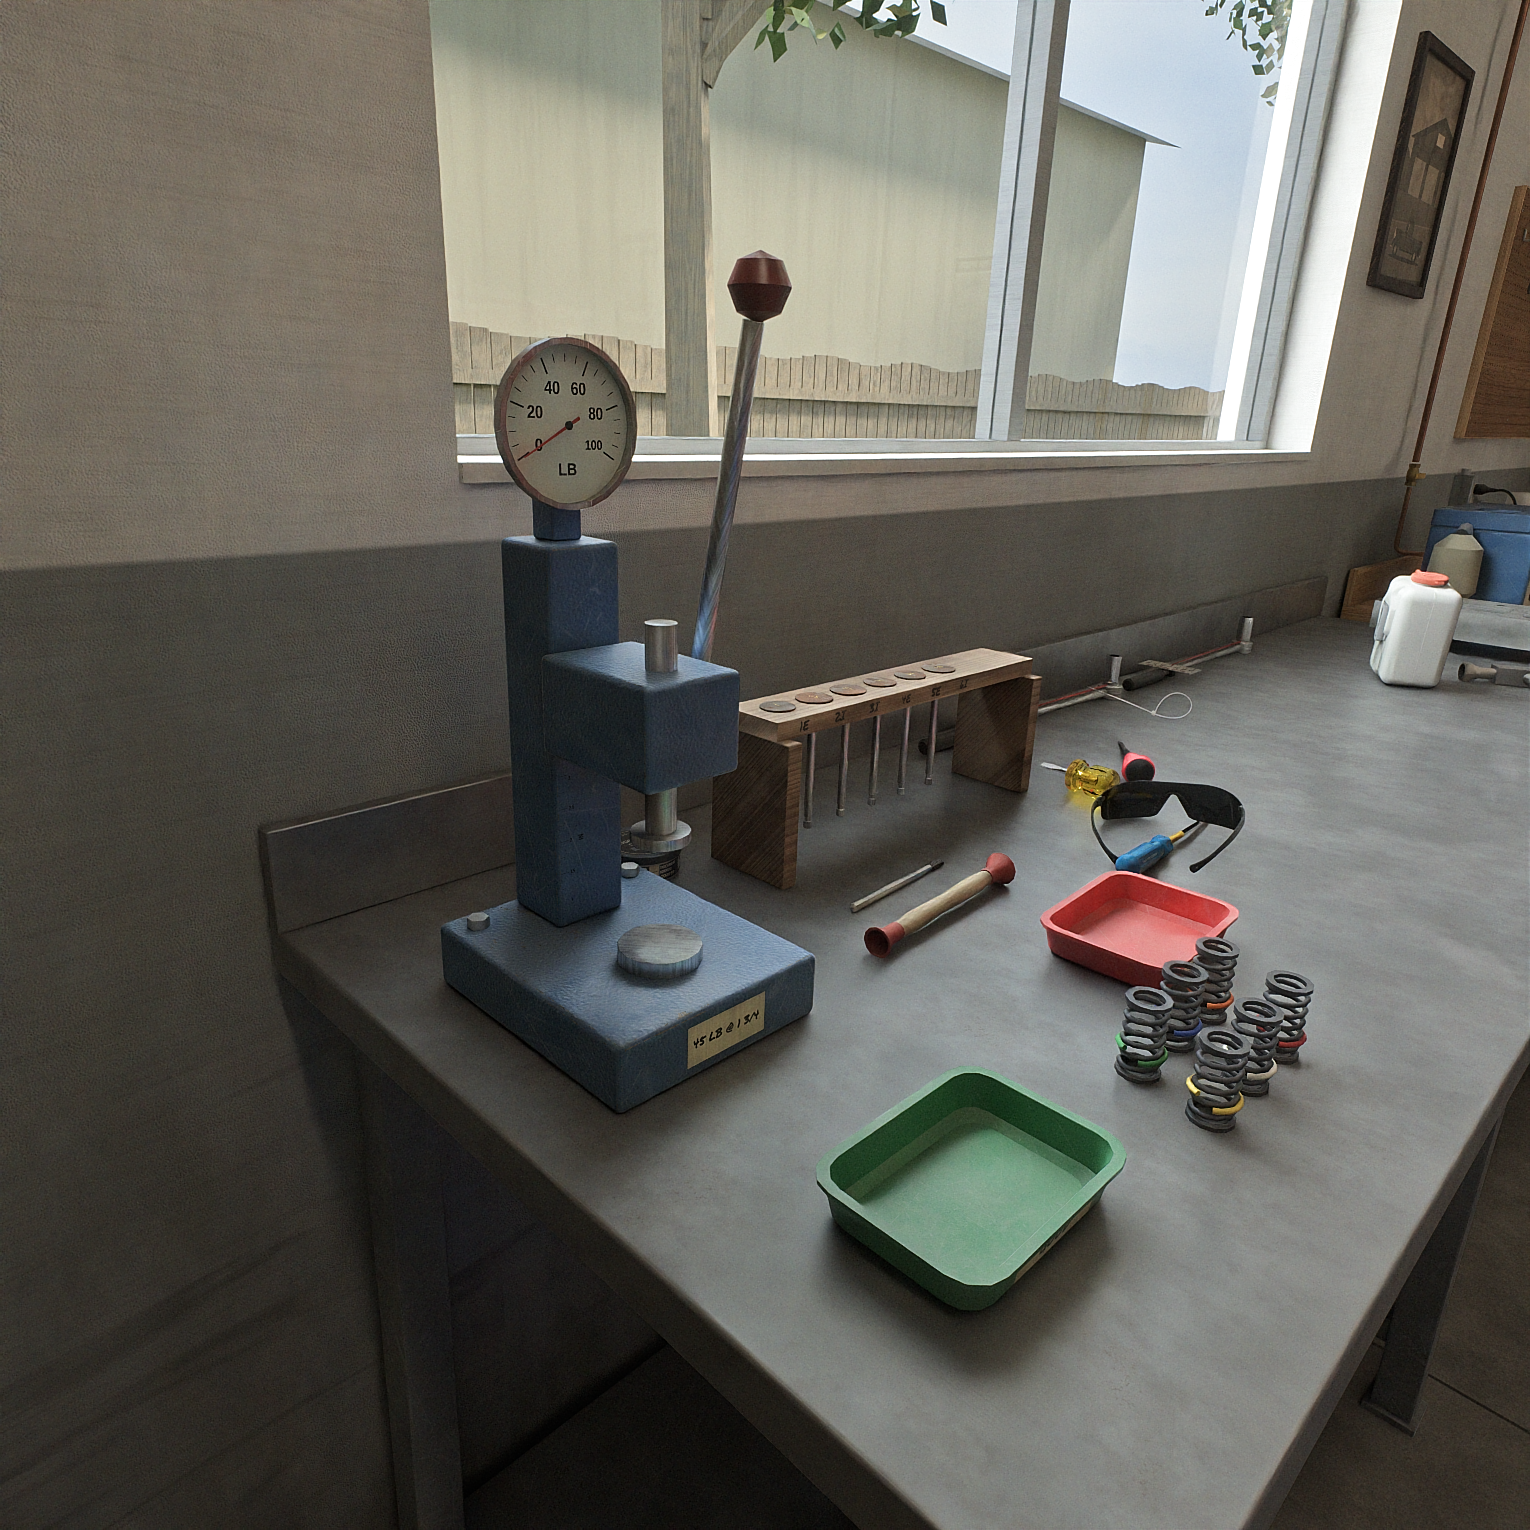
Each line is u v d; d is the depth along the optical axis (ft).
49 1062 2.587
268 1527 3.396
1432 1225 2.063
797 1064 2.342
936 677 3.642
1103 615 5.855
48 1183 2.658
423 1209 3.178
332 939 2.807
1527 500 10.532
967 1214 1.911
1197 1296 1.769
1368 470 8.345
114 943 2.622
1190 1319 1.724
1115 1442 1.514
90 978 2.604
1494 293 9.326
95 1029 2.642
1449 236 8.265
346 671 2.862
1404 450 8.847
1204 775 4.366
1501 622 6.657
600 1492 3.878
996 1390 1.585
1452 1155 2.139
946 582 4.726
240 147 2.394
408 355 2.770
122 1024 2.684
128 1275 2.862
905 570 4.492
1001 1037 2.473
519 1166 2.060
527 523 3.142
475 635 3.111
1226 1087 2.323
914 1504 1.420
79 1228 2.739
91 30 2.167
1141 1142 2.135
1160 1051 2.320
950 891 3.054
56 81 2.147
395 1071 2.420
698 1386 4.298
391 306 2.709
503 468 3.020
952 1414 1.545
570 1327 4.180
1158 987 2.669
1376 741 4.927
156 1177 2.847
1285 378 7.402
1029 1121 2.102
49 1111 2.616
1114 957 2.703
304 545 2.702
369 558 2.830
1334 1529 4.435
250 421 2.543
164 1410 3.038
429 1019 2.463
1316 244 7.114
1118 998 2.660
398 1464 3.524
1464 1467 4.724
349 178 2.567
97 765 2.496
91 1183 2.731
